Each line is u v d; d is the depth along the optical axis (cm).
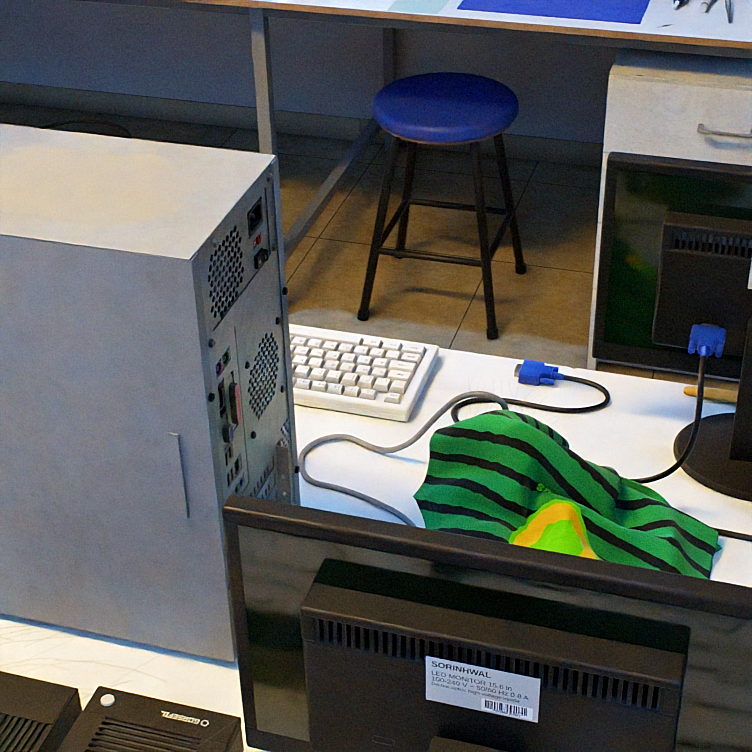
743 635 85.6
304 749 104.0
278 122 409.9
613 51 369.4
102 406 111.2
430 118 295.8
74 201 108.9
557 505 132.2
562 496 134.3
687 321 140.0
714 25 258.9
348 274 341.7
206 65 407.6
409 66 388.9
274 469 126.6
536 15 265.1
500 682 90.1
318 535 91.7
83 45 416.2
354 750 98.1
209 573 118.0
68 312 106.9
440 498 135.7
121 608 123.8
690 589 85.5
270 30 395.5
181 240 103.2
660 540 131.0
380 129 381.6
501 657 89.1
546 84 379.9
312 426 154.0
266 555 94.1
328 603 92.3
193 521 115.2
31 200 109.2
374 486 145.0
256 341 117.0
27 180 112.1
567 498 133.0
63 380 110.9
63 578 123.9
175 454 111.4
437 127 292.8
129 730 112.7
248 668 100.9
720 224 134.5
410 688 93.0
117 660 125.2
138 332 105.9
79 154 116.0
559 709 89.9
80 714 114.2
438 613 91.3
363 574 92.4
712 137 265.8
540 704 90.2
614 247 141.0
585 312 324.6
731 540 136.8
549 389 158.9
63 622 127.2
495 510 133.5
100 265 103.5
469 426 134.9
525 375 159.1
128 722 113.5
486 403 156.9
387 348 163.0
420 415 155.3
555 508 132.2
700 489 143.4
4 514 121.6
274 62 400.6
